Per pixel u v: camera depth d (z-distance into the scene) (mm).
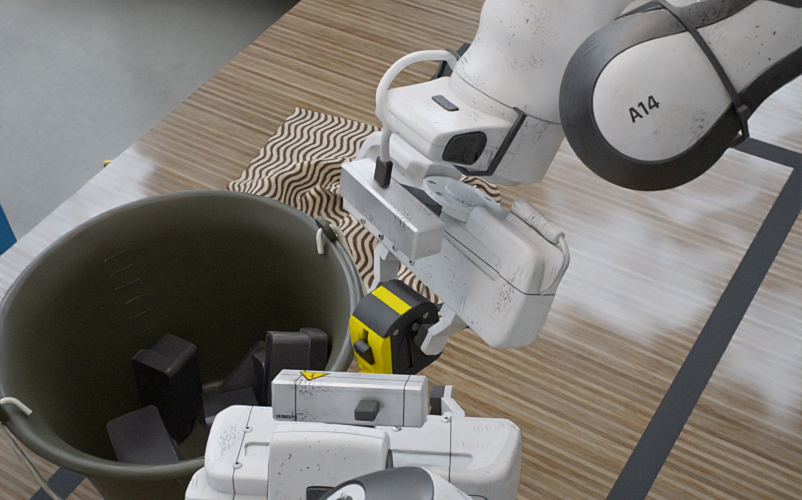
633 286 1231
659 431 1096
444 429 688
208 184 1395
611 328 1191
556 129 714
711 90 579
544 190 1349
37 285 974
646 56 583
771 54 574
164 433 1005
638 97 584
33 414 885
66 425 990
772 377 1133
